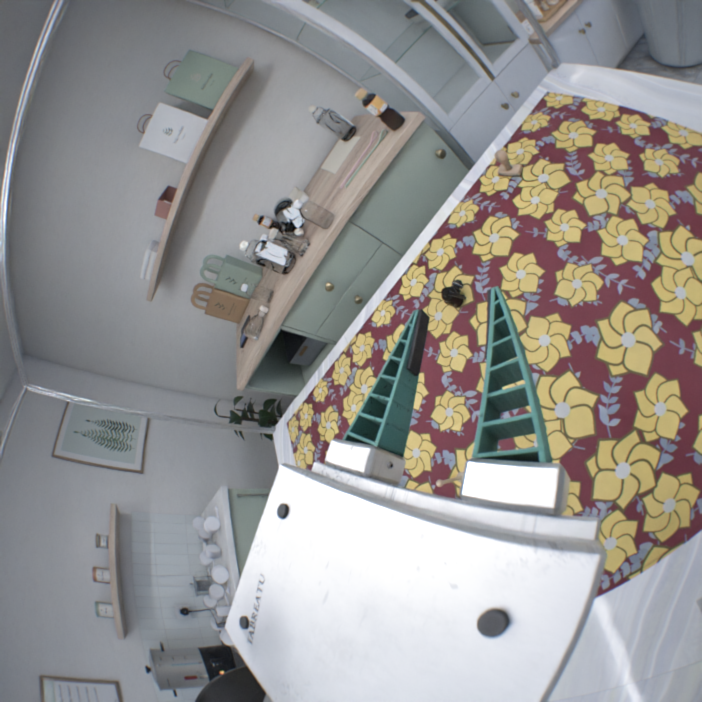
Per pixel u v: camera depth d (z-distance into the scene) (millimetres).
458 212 612
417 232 911
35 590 418
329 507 75
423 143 669
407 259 734
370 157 729
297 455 960
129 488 1222
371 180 713
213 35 520
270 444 2130
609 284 313
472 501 58
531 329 424
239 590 81
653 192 224
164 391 1848
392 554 52
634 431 247
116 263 1108
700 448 145
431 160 717
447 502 65
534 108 430
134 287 1244
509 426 67
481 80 650
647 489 203
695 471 143
